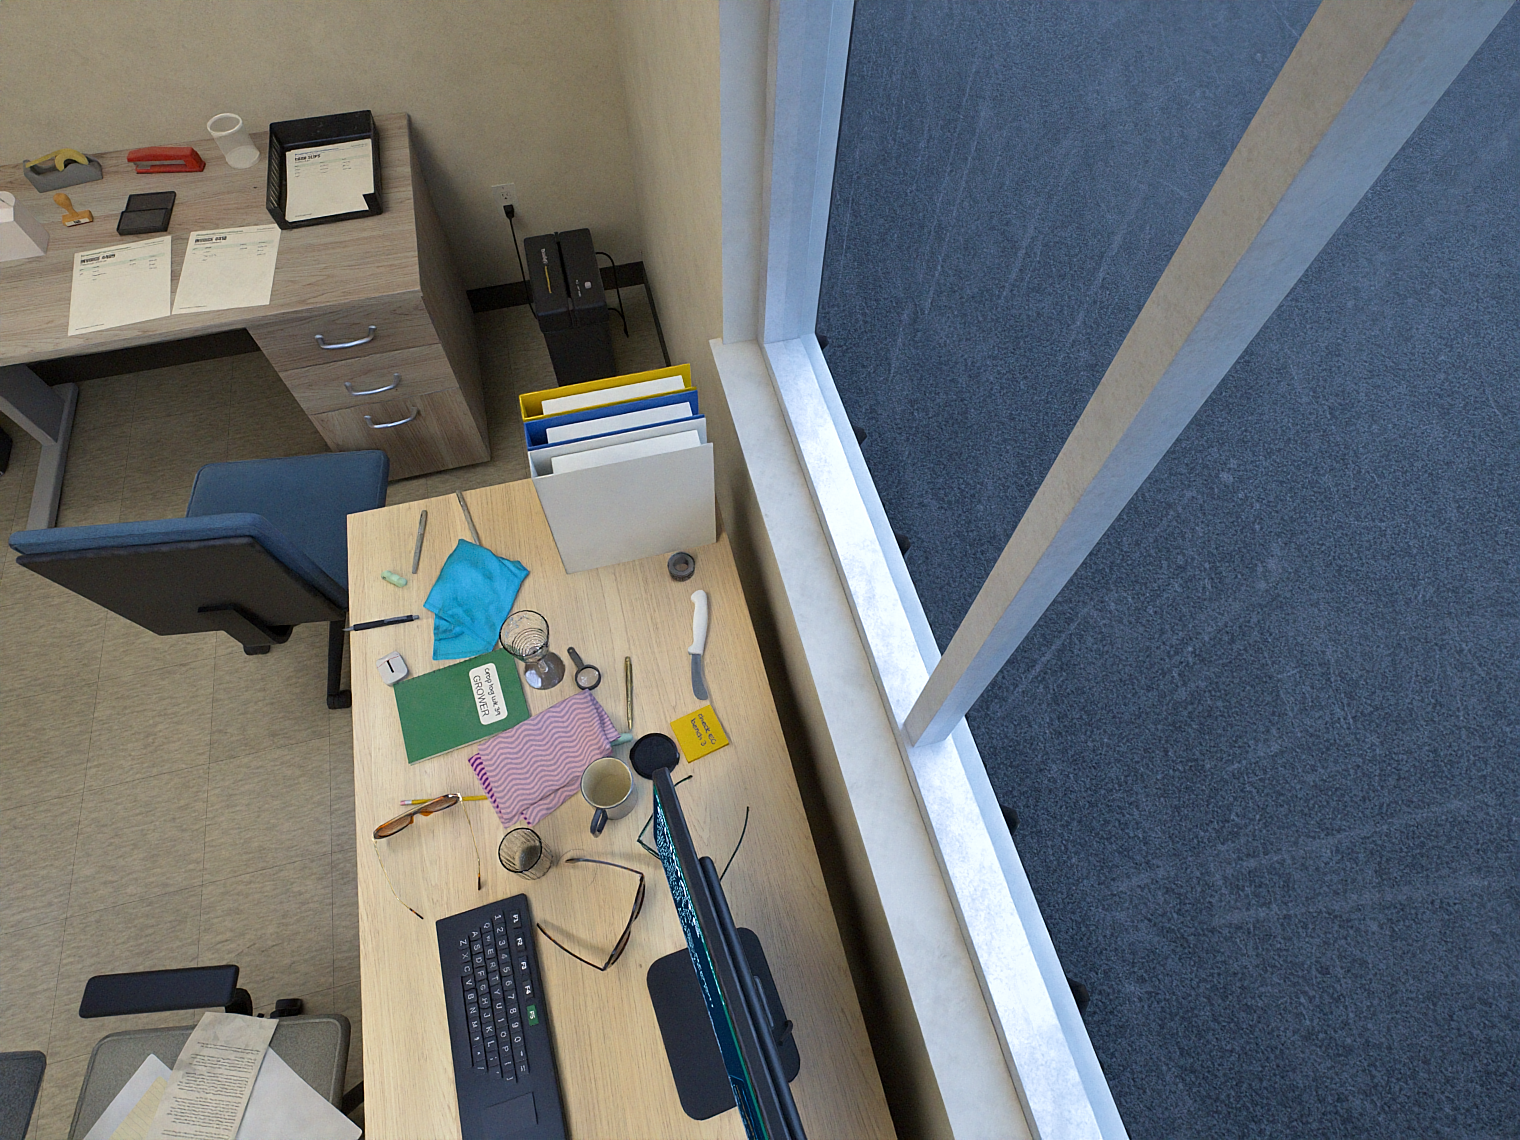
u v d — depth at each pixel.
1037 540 0.670
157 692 2.206
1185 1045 1.844
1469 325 2.925
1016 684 2.253
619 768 1.334
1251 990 1.899
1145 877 2.015
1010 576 0.733
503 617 1.501
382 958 1.242
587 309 2.302
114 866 1.994
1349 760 2.162
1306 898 1.997
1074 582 2.406
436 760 1.388
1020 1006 0.997
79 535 1.410
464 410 2.329
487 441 2.543
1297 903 1.991
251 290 1.906
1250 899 1.994
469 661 1.461
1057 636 2.323
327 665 2.251
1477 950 1.947
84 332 1.837
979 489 2.558
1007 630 0.809
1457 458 2.642
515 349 2.806
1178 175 3.304
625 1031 1.201
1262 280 0.424
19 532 1.410
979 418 2.691
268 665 2.248
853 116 3.457
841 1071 1.180
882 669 1.205
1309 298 2.980
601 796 1.358
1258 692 2.250
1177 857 2.039
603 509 1.405
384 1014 1.206
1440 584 2.419
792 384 1.460
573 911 1.278
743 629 1.512
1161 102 3.538
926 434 2.656
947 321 2.896
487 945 1.238
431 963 1.240
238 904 1.957
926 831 1.128
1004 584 0.749
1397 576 2.430
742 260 1.382
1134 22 3.834
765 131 1.180
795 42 1.039
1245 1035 1.855
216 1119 1.366
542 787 1.359
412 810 1.294
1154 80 3.615
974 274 3.012
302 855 2.012
